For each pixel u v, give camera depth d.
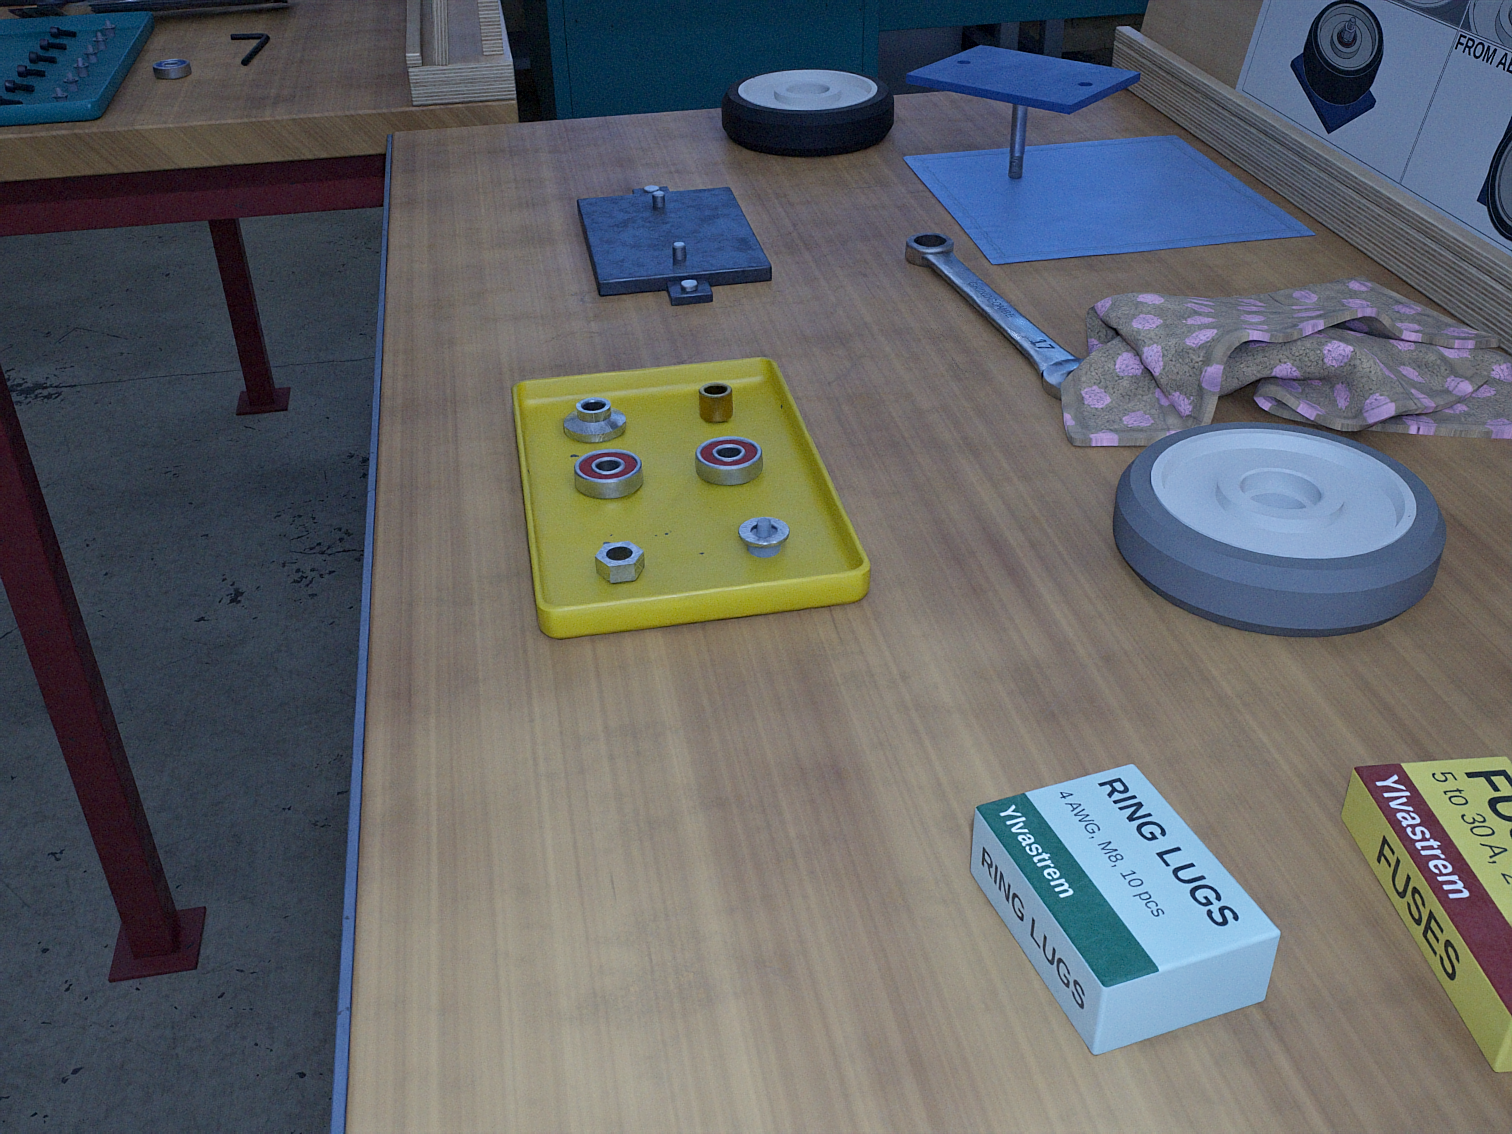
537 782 0.504
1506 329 0.763
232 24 1.411
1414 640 0.561
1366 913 0.447
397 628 0.580
